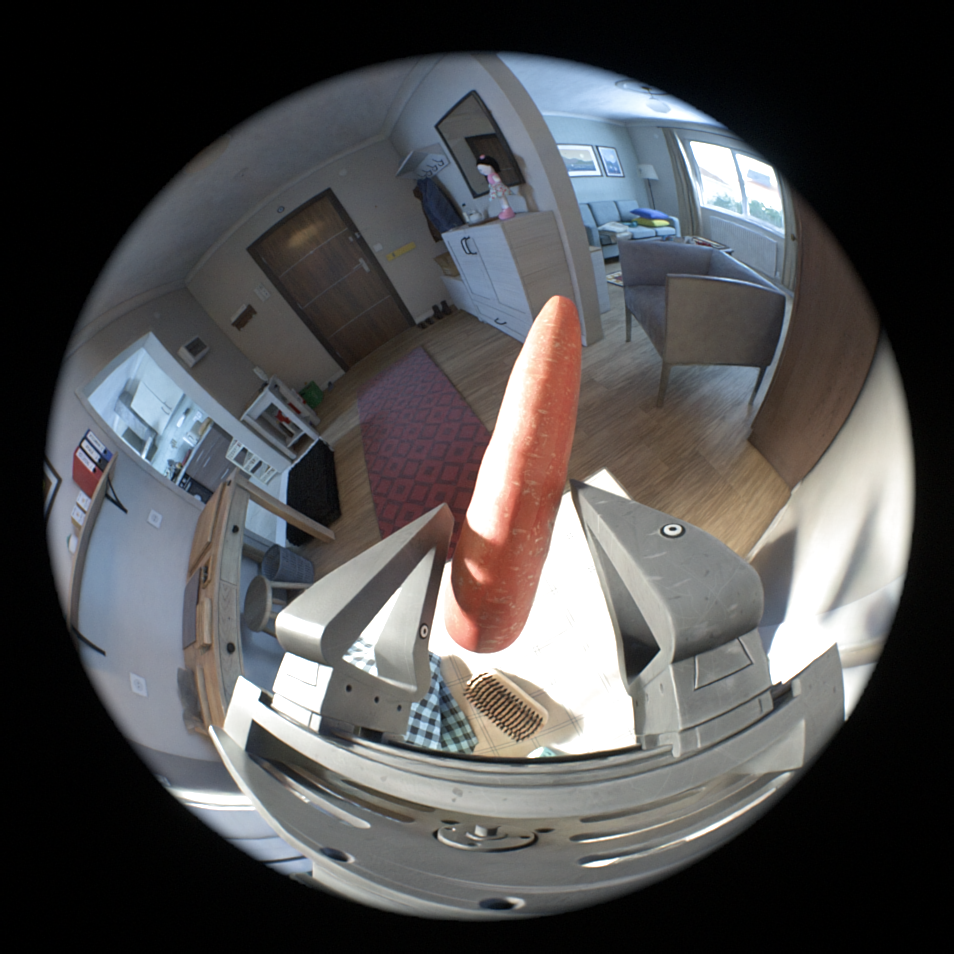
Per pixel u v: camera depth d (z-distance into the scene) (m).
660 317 0.892
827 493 0.275
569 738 0.193
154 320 0.678
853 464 0.158
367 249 1.949
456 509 1.320
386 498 1.529
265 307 1.861
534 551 0.094
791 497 0.657
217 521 0.798
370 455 1.794
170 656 0.432
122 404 1.009
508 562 0.091
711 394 1.092
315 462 1.812
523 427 0.089
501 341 1.969
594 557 0.082
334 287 2.120
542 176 0.692
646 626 0.058
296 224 1.357
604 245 2.021
